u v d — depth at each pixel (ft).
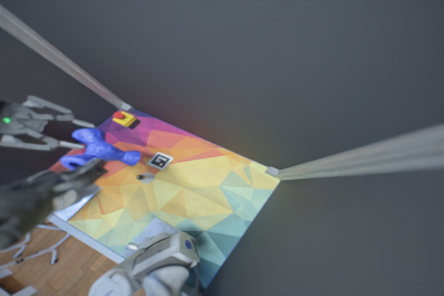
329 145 0.765
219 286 1.216
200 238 1.598
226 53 0.509
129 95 1.556
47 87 1.380
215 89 0.745
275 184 1.765
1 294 3.316
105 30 0.688
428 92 0.356
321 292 0.491
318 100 0.524
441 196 0.396
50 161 1.816
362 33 0.310
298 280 0.601
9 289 3.685
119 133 1.998
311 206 0.875
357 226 0.542
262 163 1.785
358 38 0.320
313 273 0.564
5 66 1.125
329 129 0.646
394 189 0.518
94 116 1.895
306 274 0.588
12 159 1.512
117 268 0.993
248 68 0.528
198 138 1.961
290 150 1.047
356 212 0.586
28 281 3.732
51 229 4.094
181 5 0.422
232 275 1.149
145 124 2.036
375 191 0.577
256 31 0.399
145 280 0.848
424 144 0.415
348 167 0.694
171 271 0.871
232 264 1.298
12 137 0.809
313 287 0.527
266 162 1.657
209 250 1.562
